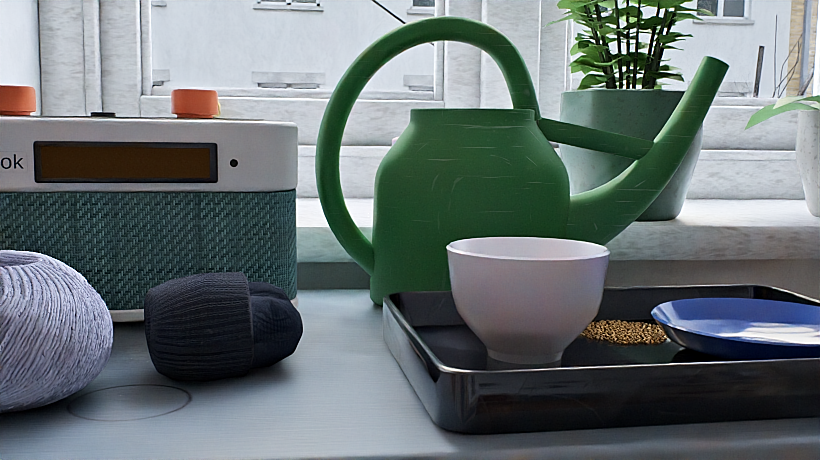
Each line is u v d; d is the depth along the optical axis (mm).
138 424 377
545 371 369
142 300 550
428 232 600
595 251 486
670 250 755
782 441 368
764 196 1107
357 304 646
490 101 1047
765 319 523
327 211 627
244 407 402
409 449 351
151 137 539
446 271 599
